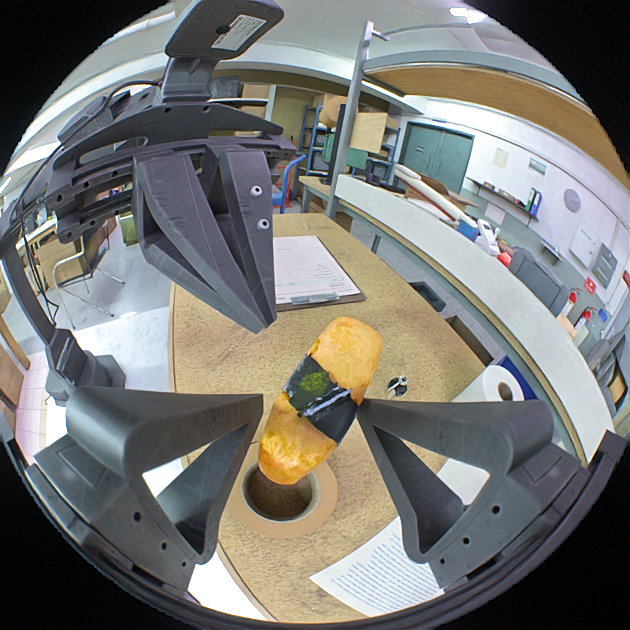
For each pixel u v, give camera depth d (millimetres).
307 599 68
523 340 323
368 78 518
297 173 3456
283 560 120
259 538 141
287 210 3292
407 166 3355
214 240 67
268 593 71
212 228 67
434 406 52
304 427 67
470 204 865
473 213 2445
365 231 3068
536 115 161
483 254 393
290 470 61
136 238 1997
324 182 1084
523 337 323
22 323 668
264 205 82
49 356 159
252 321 80
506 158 1583
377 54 1177
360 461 237
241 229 78
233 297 72
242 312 77
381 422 68
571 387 188
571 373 194
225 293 73
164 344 454
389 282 564
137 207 64
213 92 1564
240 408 63
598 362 157
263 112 2087
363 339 90
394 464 55
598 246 693
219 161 76
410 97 2112
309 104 2589
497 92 206
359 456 243
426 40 545
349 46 1104
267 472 62
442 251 501
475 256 415
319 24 659
